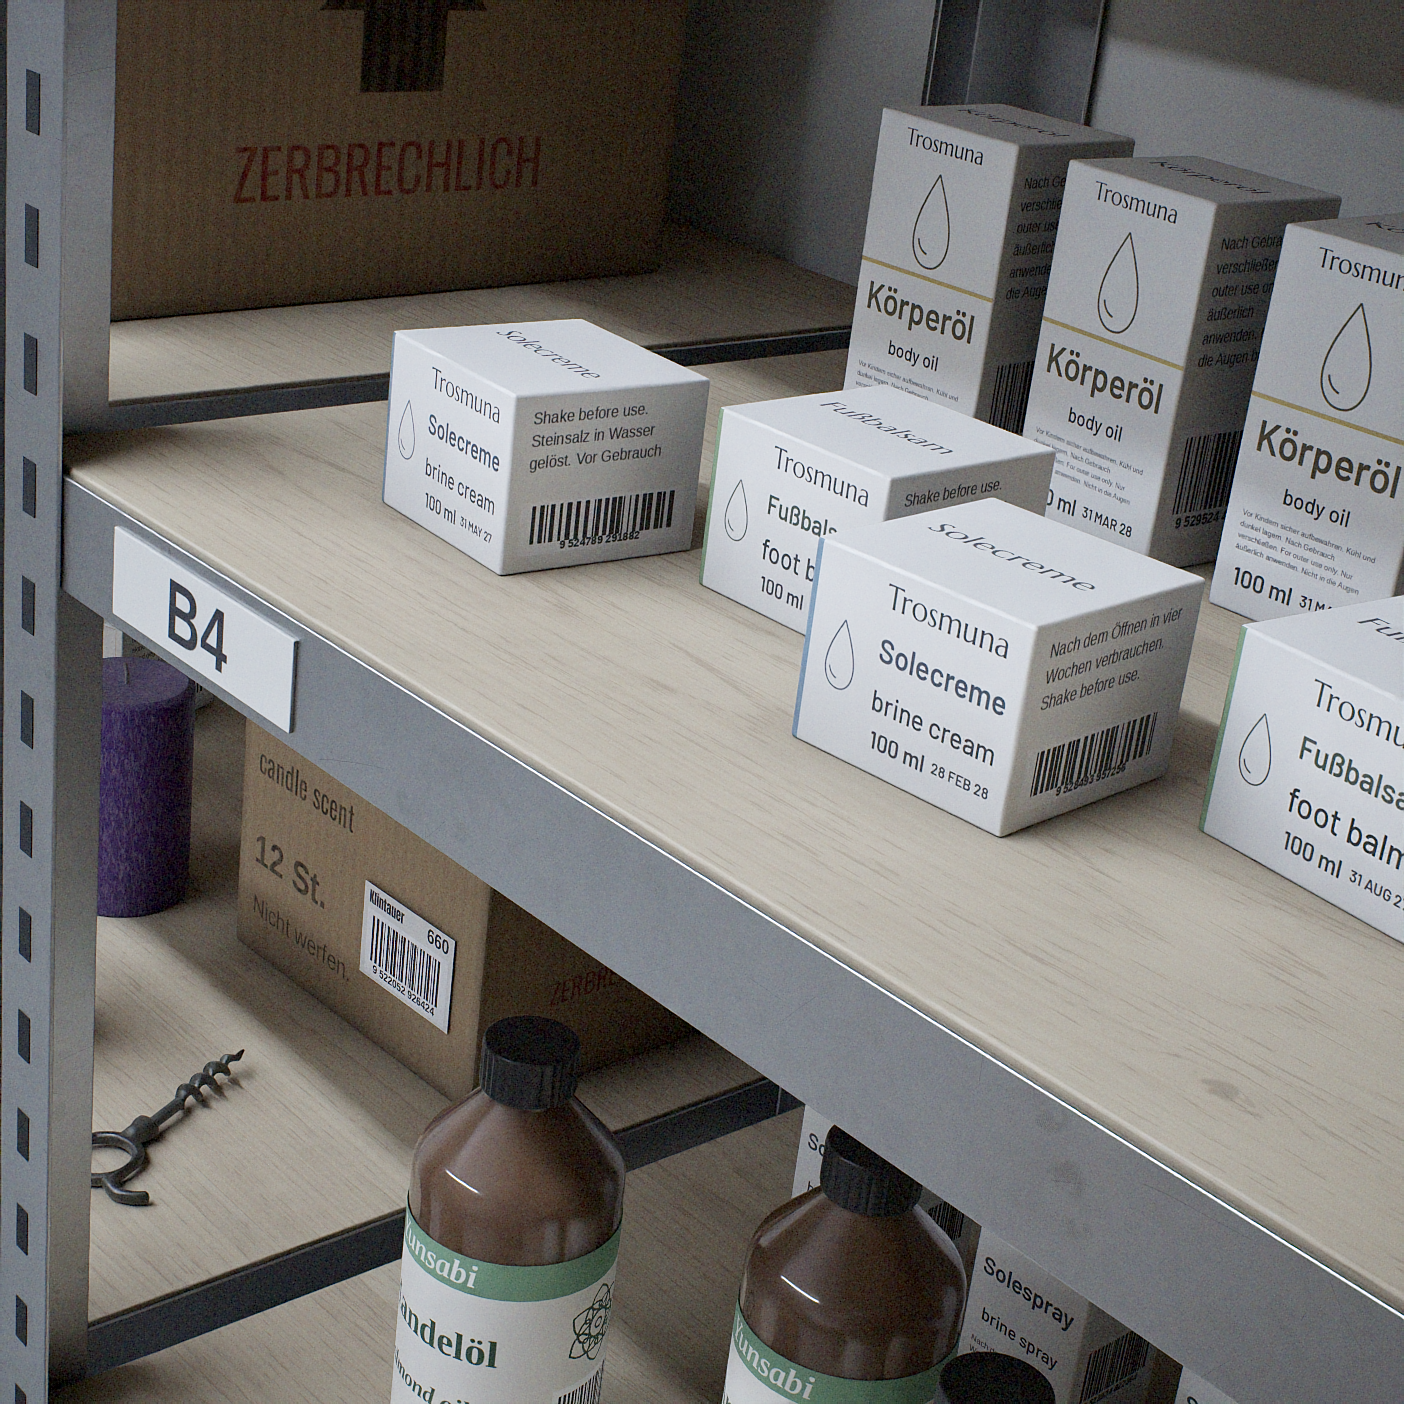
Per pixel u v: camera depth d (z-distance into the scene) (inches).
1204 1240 18.33
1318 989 21.26
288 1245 40.99
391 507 30.12
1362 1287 17.34
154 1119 43.33
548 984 45.28
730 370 37.90
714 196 47.23
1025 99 40.76
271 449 31.67
